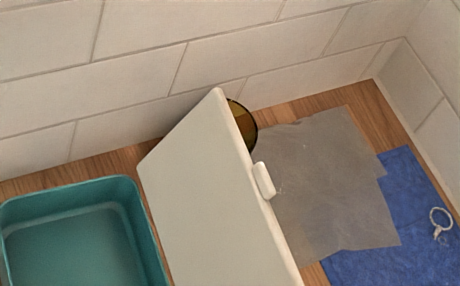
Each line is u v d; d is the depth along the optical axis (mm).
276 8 769
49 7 609
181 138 732
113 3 642
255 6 747
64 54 670
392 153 956
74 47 668
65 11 622
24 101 701
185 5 692
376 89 1022
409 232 891
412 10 916
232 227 666
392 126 989
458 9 879
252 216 650
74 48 669
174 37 727
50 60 668
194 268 695
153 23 692
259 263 637
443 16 902
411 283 850
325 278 831
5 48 626
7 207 737
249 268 645
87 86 729
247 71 852
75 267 764
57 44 653
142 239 772
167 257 725
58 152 809
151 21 688
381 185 922
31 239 770
